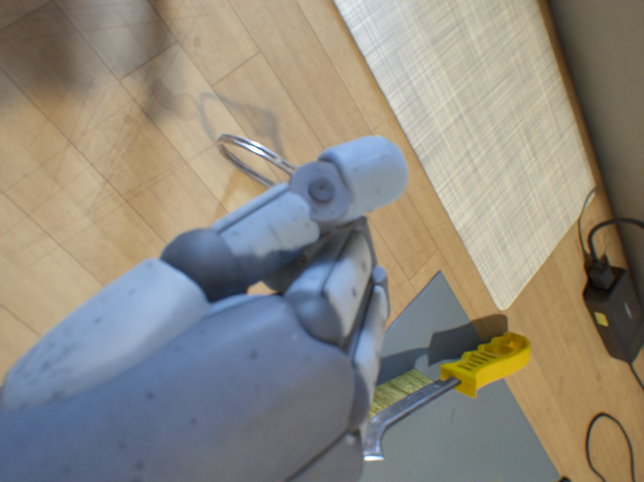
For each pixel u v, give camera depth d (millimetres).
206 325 69
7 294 215
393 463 375
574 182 457
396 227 340
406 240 348
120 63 226
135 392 59
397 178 93
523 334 452
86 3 214
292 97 279
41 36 207
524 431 478
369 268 102
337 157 90
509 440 465
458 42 343
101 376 60
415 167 342
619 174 476
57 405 58
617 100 419
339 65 293
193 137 251
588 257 498
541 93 407
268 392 63
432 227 361
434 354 382
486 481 454
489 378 362
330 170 89
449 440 411
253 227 81
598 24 383
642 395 638
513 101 388
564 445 535
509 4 367
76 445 54
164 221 249
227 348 64
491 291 410
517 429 470
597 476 599
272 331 67
